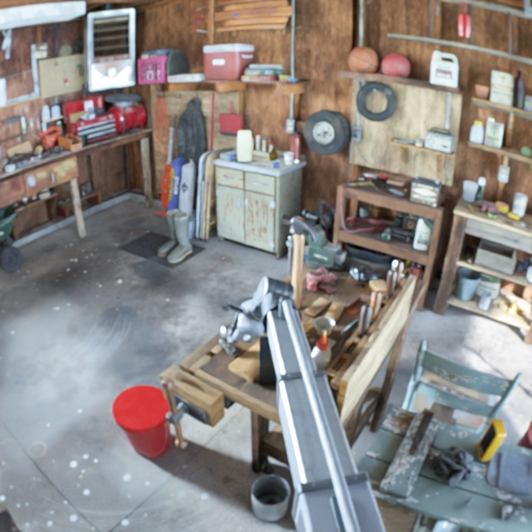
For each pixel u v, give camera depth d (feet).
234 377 3.652
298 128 11.036
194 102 12.543
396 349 5.385
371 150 10.050
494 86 7.129
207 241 12.686
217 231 13.398
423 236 8.793
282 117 11.485
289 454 1.870
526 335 7.979
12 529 4.068
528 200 8.314
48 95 11.741
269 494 5.269
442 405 4.044
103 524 4.564
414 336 8.565
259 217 11.253
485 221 7.665
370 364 3.338
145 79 12.159
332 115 9.804
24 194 10.538
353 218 10.289
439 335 8.555
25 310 9.188
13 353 7.703
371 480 3.210
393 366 5.525
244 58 10.246
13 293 9.866
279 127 11.689
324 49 9.503
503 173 8.132
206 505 5.076
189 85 12.264
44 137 11.800
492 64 7.457
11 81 10.488
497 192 8.768
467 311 9.344
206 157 11.442
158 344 8.337
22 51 10.343
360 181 9.717
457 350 8.058
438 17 7.460
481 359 7.733
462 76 8.067
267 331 2.784
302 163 11.190
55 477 5.156
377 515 1.329
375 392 6.016
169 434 5.852
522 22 6.433
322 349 3.279
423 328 8.808
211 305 9.657
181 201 13.128
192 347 8.292
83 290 10.124
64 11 8.950
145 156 14.434
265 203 10.940
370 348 3.157
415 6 7.856
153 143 14.588
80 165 14.326
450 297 9.095
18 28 9.742
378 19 8.576
